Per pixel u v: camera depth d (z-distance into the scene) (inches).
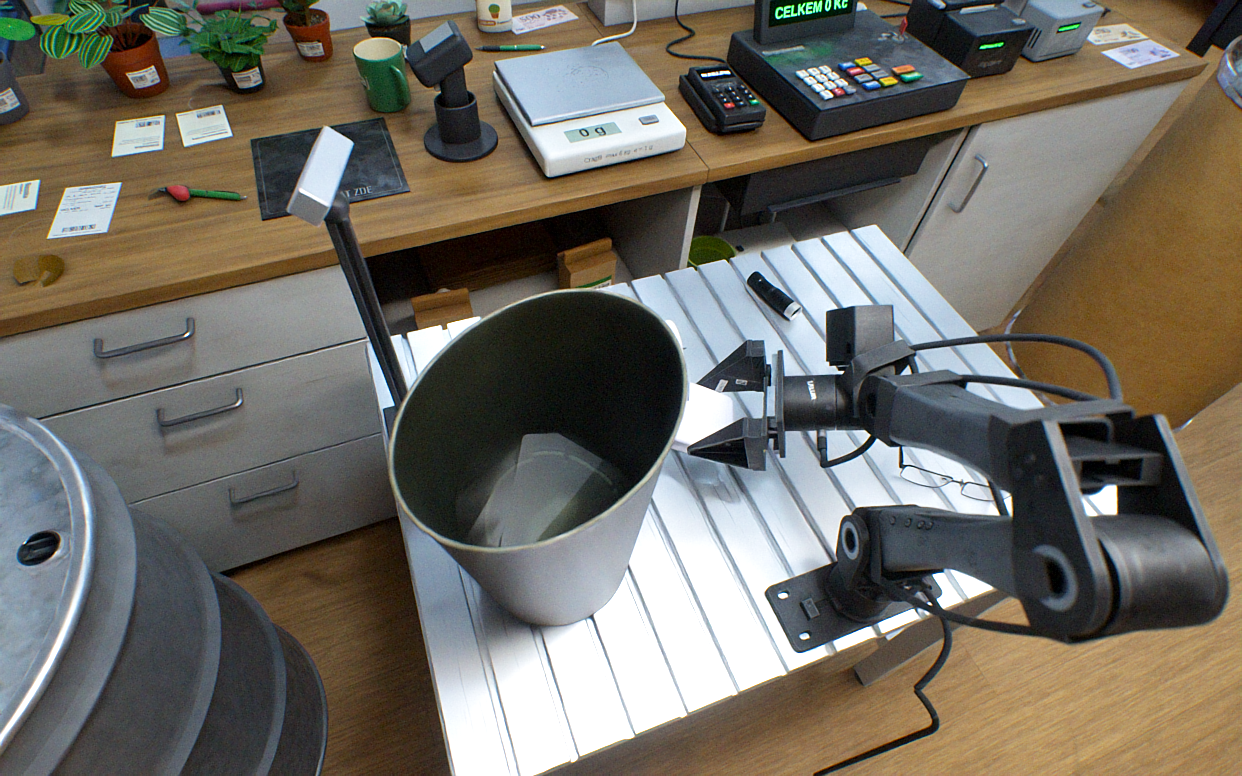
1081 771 54.98
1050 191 60.77
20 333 33.95
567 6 55.60
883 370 25.83
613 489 27.18
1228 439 76.12
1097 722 57.31
